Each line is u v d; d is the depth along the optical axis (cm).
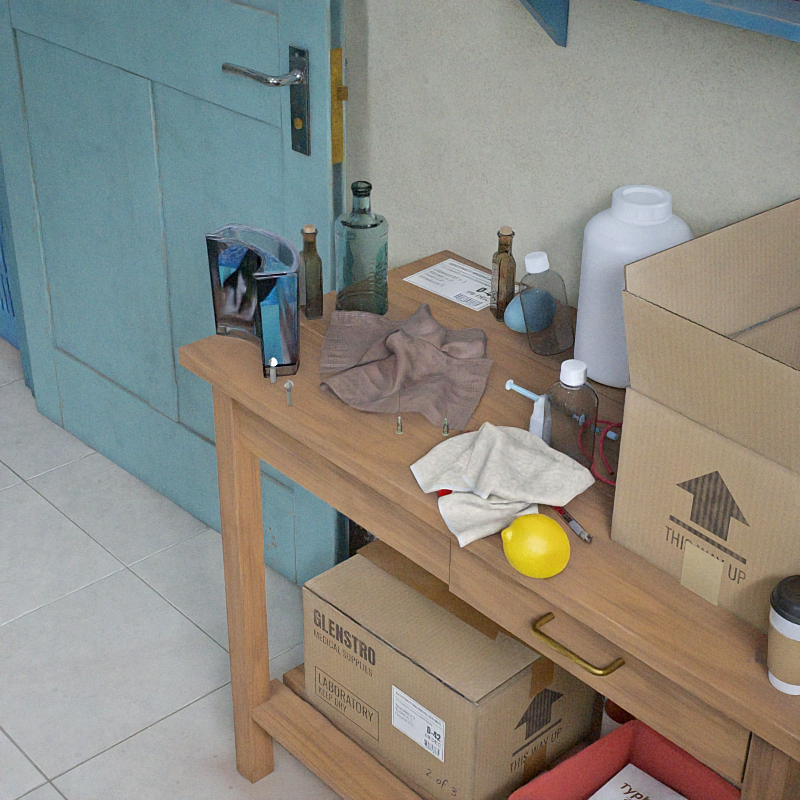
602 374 180.7
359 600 206.2
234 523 201.4
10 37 274.0
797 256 156.2
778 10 144.9
